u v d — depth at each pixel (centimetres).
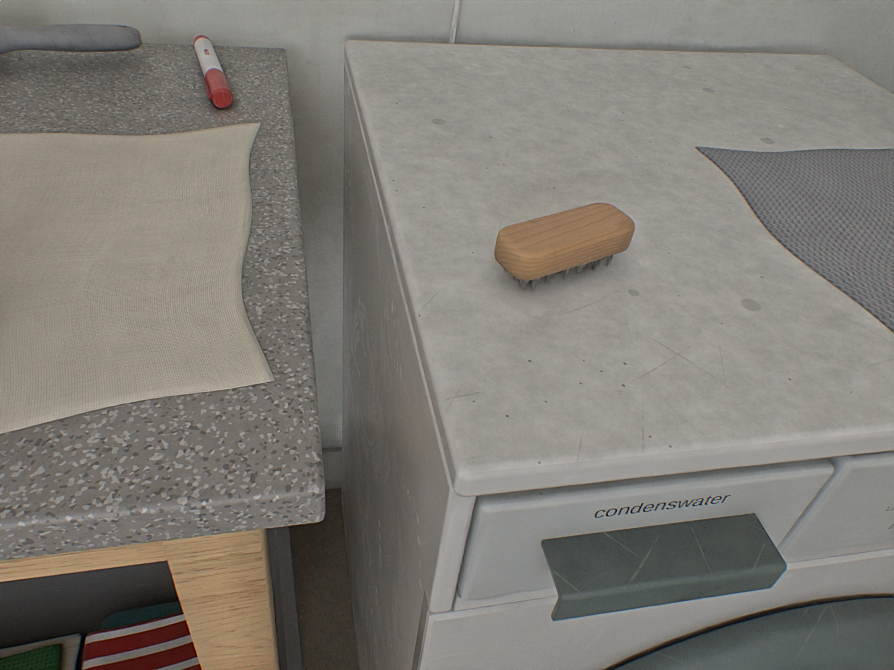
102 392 34.2
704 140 62.7
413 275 42.8
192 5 72.8
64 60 63.6
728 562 37.1
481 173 53.6
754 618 51.2
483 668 47.3
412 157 54.5
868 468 38.5
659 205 52.7
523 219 49.1
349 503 105.7
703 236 49.8
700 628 50.4
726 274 46.4
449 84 66.5
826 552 46.6
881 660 50.0
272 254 44.5
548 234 41.5
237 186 50.2
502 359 37.7
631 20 83.3
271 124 58.4
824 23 88.8
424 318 39.8
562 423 34.6
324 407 117.3
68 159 50.6
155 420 33.4
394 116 59.8
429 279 42.6
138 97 59.6
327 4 75.3
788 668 48.3
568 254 41.2
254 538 38.8
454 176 52.8
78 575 100.1
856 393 38.6
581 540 37.1
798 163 60.6
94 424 32.8
